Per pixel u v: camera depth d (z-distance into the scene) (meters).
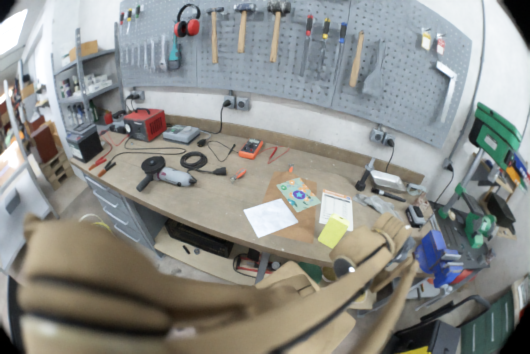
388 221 0.281
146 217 1.138
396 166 0.951
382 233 0.273
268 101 1.019
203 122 1.175
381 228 0.283
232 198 0.747
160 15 0.764
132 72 1.057
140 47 0.922
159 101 1.211
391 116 0.799
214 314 0.131
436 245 0.465
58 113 1.196
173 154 0.952
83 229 0.059
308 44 0.700
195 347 0.061
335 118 0.961
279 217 0.689
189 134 1.021
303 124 1.041
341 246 0.248
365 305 0.953
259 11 0.685
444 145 0.774
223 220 0.656
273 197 0.772
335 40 0.682
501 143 0.309
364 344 0.060
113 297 0.052
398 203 0.800
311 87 0.861
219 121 1.150
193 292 0.107
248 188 0.803
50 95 1.077
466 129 0.639
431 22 0.422
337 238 0.555
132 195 0.688
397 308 0.087
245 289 0.167
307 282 0.322
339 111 0.930
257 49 0.815
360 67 0.720
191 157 0.948
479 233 0.542
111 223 1.474
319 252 0.579
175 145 1.032
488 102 0.442
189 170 0.852
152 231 1.228
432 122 0.710
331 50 0.719
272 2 0.596
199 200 0.719
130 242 1.371
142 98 1.195
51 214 1.282
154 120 1.018
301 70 0.779
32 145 1.087
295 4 0.623
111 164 0.805
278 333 0.086
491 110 0.350
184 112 1.214
